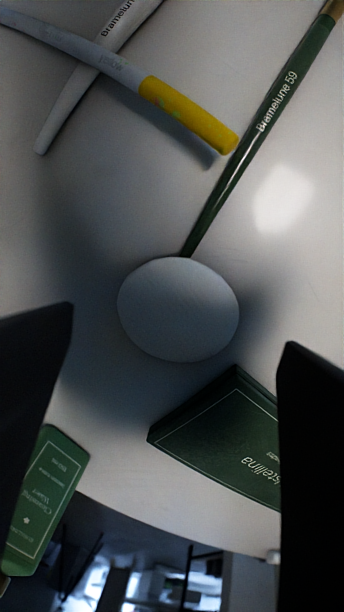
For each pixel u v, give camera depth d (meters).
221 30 0.064
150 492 0.195
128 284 0.106
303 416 0.051
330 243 0.092
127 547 2.463
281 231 0.094
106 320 0.127
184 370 0.130
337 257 0.093
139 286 0.105
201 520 0.207
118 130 0.088
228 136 0.063
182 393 0.137
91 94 0.083
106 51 0.060
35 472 0.139
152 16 0.064
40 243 0.116
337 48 0.057
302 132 0.076
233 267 0.104
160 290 0.105
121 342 0.130
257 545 0.226
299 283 0.101
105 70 0.063
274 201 0.090
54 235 0.113
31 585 2.547
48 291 0.126
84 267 0.117
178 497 0.191
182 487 0.182
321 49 0.059
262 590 1.284
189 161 0.090
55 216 0.109
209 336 0.112
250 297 0.108
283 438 0.056
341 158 0.077
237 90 0.074
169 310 0.109
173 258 0.097
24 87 0.083
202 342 0.115
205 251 0.104
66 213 0.107
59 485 0.145
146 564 2.811
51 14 0.065
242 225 0.096
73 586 1.784
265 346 0.116
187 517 0.208
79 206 0.105
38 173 0.101
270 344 0.115
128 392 0.144
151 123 0.085
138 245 0.108
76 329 0.133
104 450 0.177
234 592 1.214
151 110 0.083
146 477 0.184
